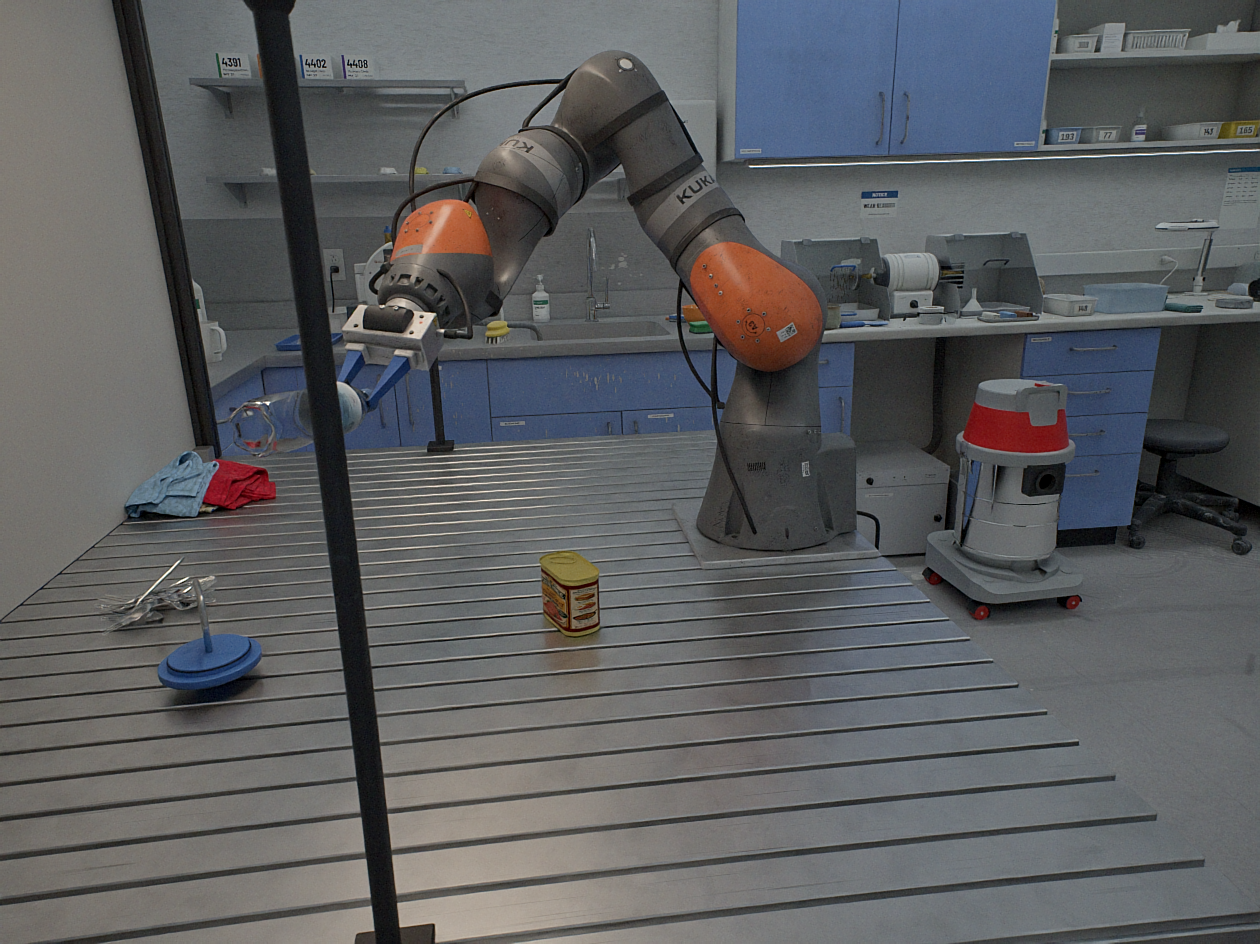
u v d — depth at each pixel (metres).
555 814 0.829
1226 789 2.066
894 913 0.710
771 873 0.752
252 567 1.416
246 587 1.347
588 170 1.354
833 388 3.066
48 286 1.435
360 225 3.283
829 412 3.090
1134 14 3.410
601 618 1.213
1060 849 0.776
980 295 3.491
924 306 3.116
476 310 1.228
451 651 1.133
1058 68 3.418
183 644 1.172
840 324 3.039
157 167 1.839
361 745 0.601
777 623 1.187
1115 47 3.210
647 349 2.899
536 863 0.769
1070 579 2.883
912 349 3.673
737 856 0.775
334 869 0.770
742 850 0.779
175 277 1.909
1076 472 3.282
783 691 1.024
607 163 1.415
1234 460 3.669
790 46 3.012
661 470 1.872
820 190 3.467
